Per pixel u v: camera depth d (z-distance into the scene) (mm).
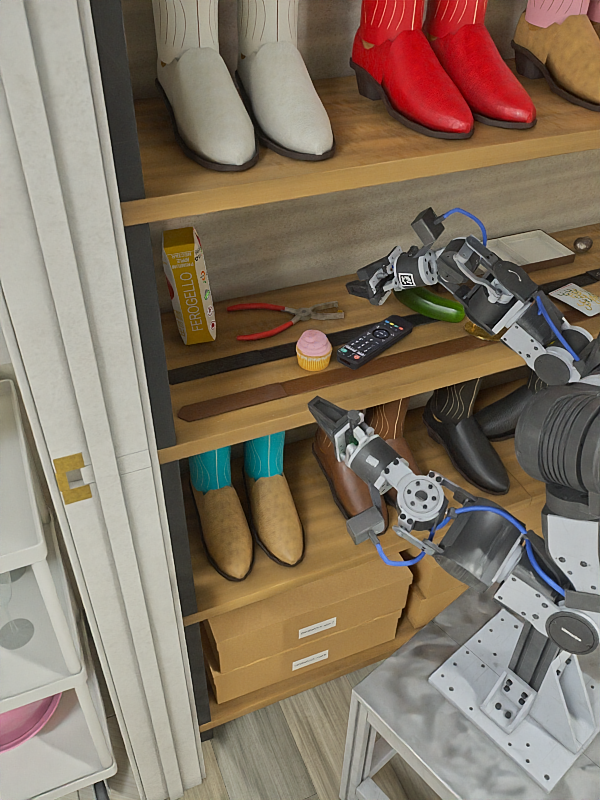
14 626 1318
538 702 1189
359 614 1644
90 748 1503
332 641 1663
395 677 1282
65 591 1377
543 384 1676
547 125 1045
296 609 1553
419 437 1733
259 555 1452
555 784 1138
